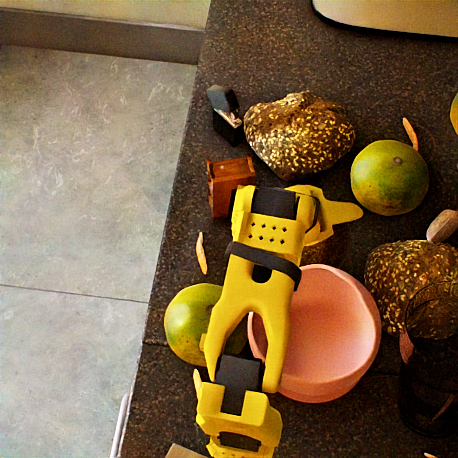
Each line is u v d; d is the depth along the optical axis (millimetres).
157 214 2382
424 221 1369
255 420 957
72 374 2194
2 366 2202
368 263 1316
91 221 2372
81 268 2315
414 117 1449
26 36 2585
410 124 1443
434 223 1343
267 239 1003
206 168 1408
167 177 2430
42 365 2203
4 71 2578
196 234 1359
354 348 1261
